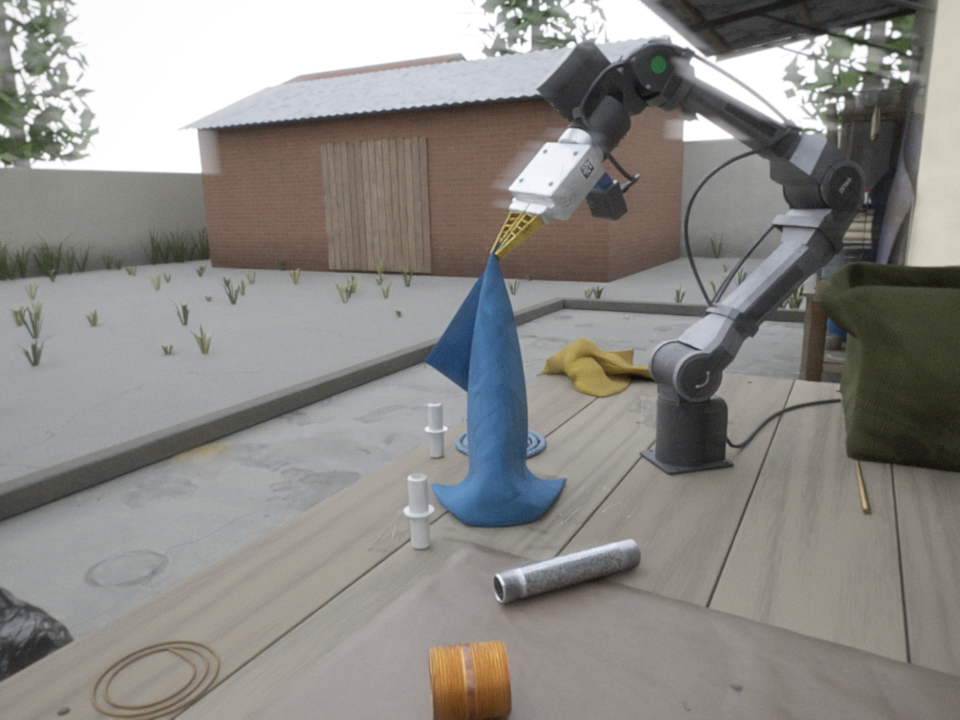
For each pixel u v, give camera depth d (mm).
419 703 471
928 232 3305
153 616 580
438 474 872
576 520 740
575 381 1251
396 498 804
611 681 489
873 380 858
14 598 1477
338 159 11250
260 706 472
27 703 479
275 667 513
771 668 498
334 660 518
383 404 3985
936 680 482
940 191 3247
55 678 504
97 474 2888
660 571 635
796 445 948
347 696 479
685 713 457
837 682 482
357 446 3303
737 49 6043
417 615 573
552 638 539
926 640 528
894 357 844
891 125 4666
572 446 962
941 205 3257
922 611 565
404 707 468
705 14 4869
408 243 10973
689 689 480
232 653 530
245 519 2555
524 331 6121
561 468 884
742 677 491
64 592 2086
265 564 661
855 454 886
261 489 2823
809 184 832
